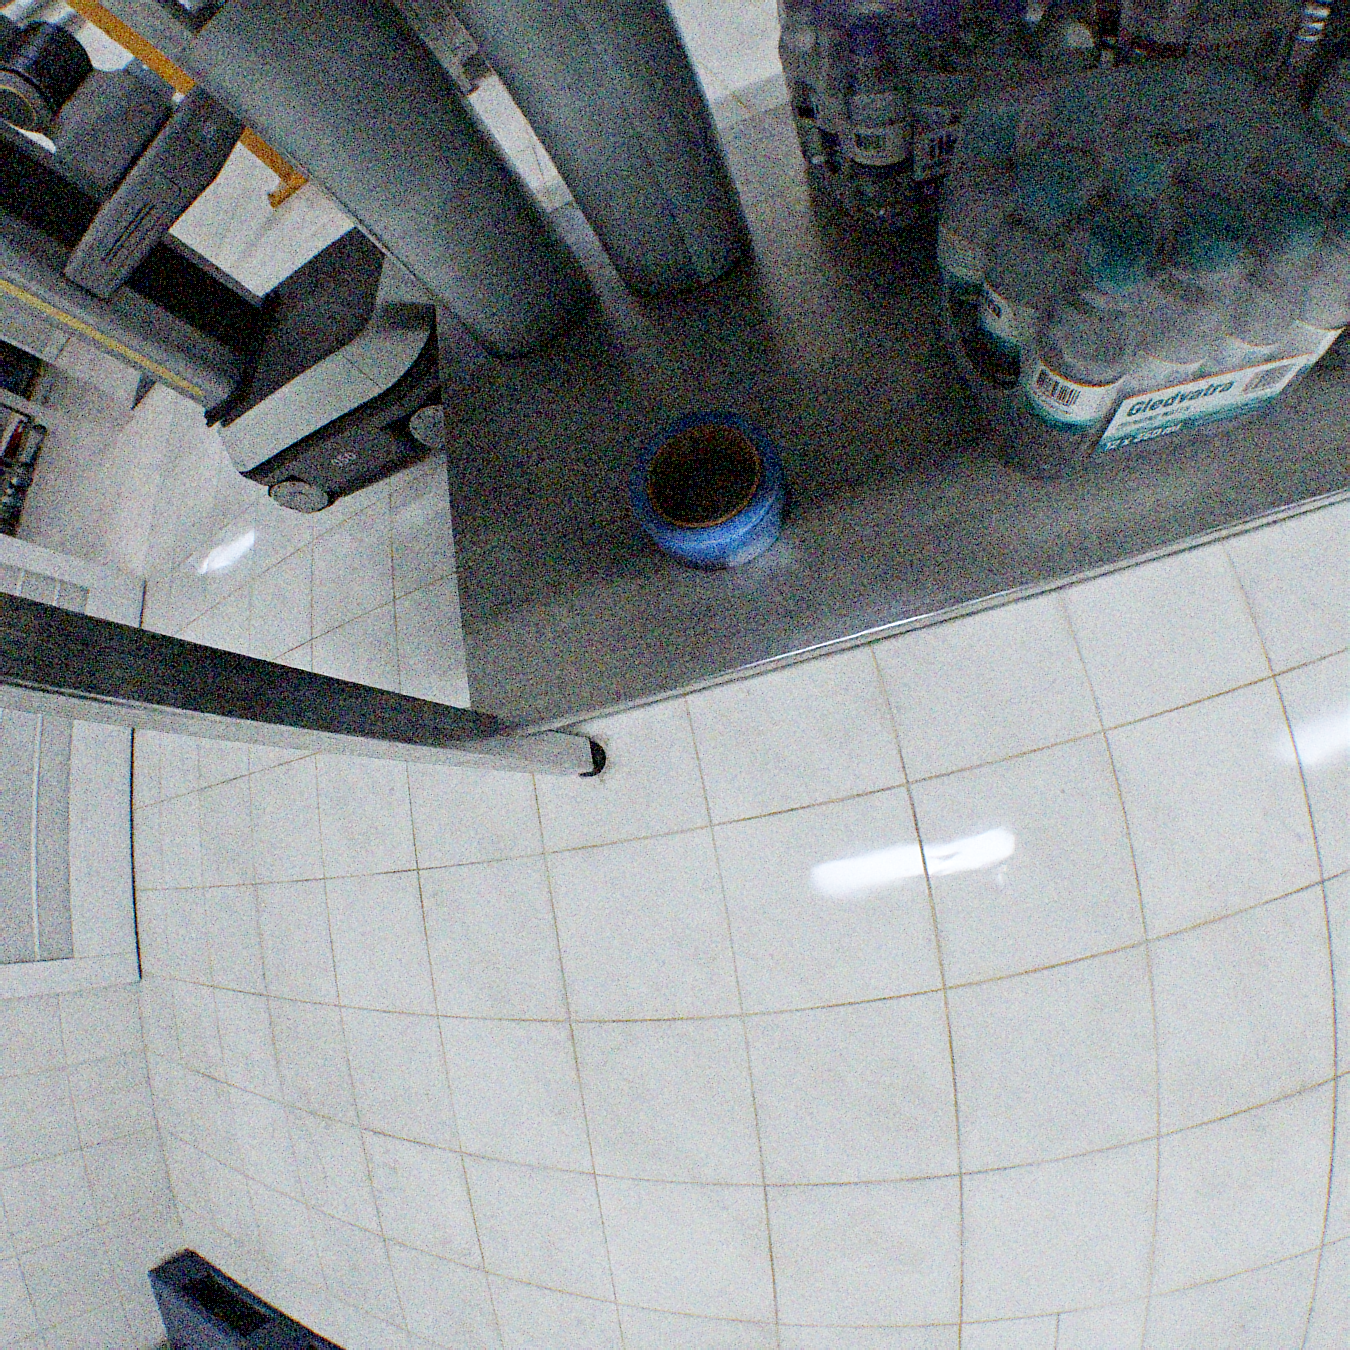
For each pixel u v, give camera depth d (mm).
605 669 432
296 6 201
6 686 164
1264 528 330
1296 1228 177
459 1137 655
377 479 954
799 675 566
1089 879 392
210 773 1068
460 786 749
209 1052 956
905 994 457
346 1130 751
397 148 310
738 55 751
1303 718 296
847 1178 435
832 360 380
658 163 329
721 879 569
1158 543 252
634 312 479
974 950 434
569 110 291
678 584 415
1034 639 453
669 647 410
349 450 818
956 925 447
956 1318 332
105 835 1158
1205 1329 188
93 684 195
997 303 236
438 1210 648
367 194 343
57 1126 844
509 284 448
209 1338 680
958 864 457
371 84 263
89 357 3056
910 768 496
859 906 496
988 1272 335
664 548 396
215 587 1187
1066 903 399
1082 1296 276
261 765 978
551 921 652
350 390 707
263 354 796
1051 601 448
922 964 455
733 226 403
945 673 493
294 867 890
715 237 401
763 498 347
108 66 1356
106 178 424
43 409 3857
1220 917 316
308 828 886
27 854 985
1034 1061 380
